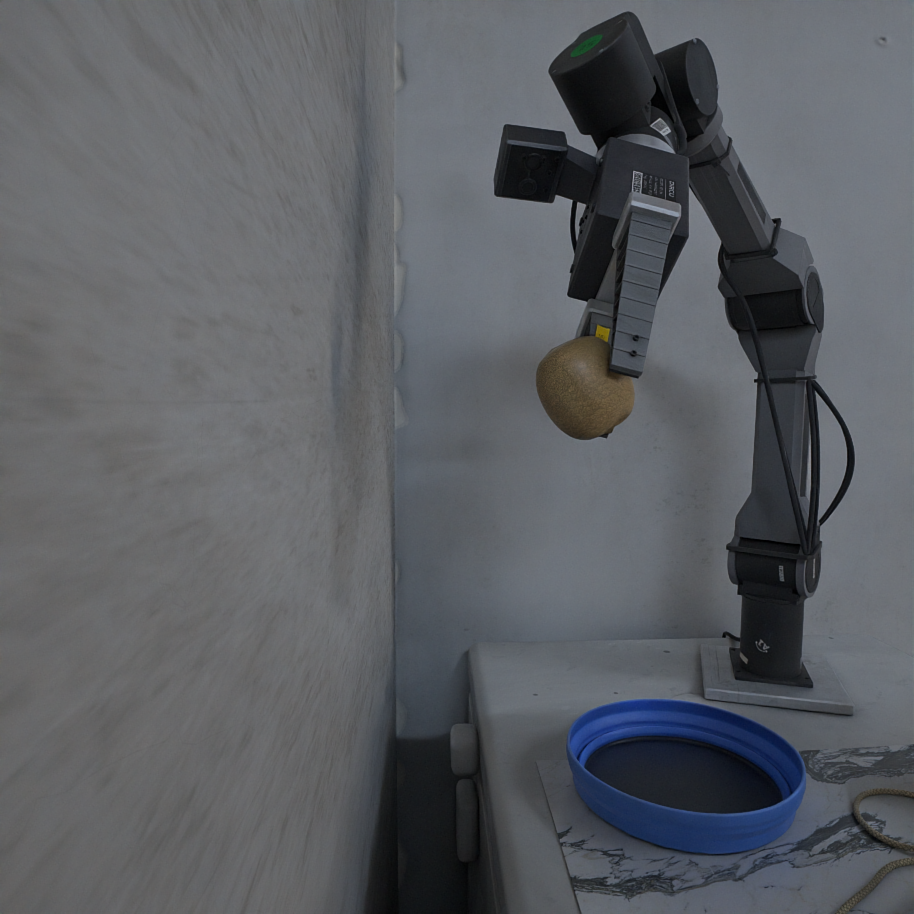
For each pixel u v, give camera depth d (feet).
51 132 0.288
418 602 2.933
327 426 1.085
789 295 2.045
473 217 2.843
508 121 2.823
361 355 1.597
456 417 2.891
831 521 2.970
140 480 0.387
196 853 0.467
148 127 0.391
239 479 0.590
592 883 1.288
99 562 0.337
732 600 2.977
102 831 0.332
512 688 2.279
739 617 2.983
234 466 0.575
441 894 3.019
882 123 2.871
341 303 1.247
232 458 0.569
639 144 1.318
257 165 0.642
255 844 0.625
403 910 3.018
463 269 2.854
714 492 2.945
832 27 2.839
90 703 0.325
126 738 0.363
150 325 0.400
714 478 2.941
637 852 1.383
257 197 0.644
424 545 2.919
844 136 2.869
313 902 0.919
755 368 2.289
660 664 2.493
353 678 1.422
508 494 2.917
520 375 2.889
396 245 2.839
